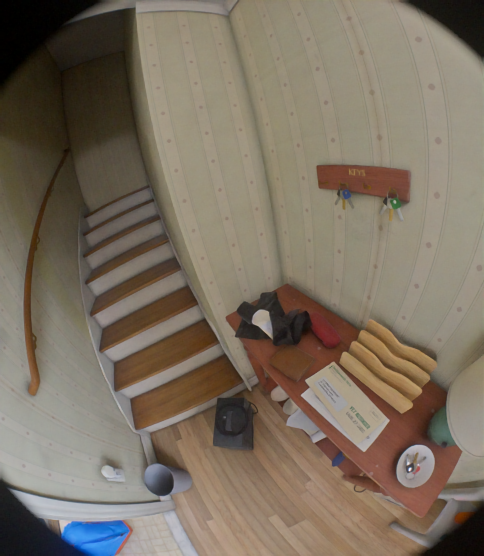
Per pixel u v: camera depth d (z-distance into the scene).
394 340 0.380
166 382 1.111
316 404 0.381
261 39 0.215
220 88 0.380
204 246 0.638
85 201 1.468
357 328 0.570
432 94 0.086
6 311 0.263
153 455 0.727
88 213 1.526
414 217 0.266
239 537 0.286
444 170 0.159
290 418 0.824
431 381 0.300
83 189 1.385
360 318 0.541
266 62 0.283
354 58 0.136
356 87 0.191
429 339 0.312
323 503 0.417
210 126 0.447
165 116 0.359
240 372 1.088
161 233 1.609
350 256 0.486
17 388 0.190
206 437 0.897
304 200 0.541
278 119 0.423
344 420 0.319
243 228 0.689
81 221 1.296
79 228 1.226
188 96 0.353
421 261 0.289
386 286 0.407
